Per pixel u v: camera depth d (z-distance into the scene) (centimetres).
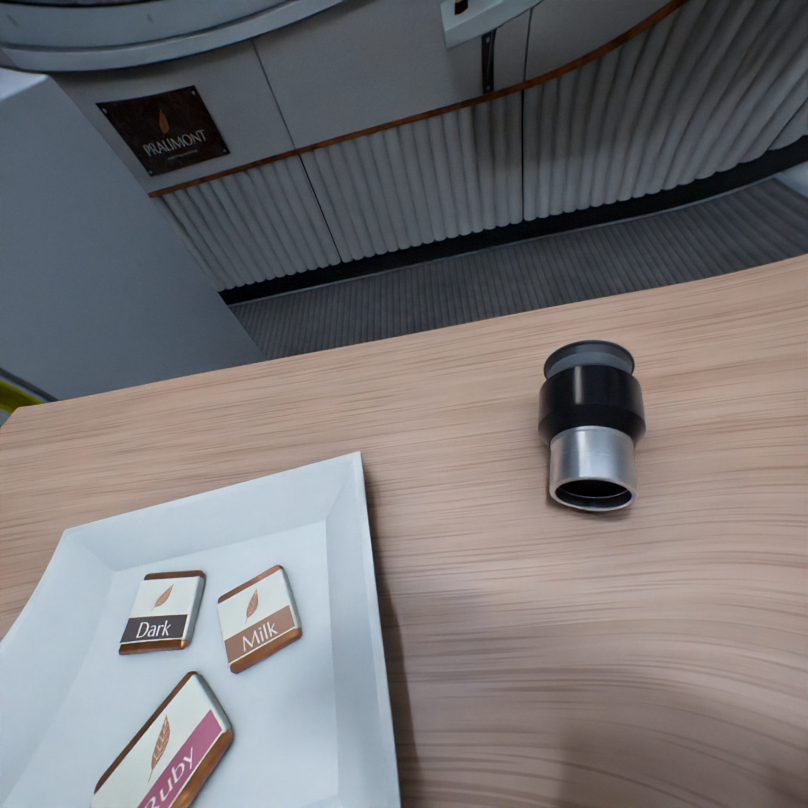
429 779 14.3
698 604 15.2
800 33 115.0
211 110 115.7
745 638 14.6
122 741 17.2
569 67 109.8
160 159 125.4
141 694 17.9
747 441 18.0
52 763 17.7
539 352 23.5
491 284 145.2
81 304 64.2
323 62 107.4
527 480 19.5
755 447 17.8
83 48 111.8
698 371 20.4
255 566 19.9
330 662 16.7
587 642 15.3
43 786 17.4
